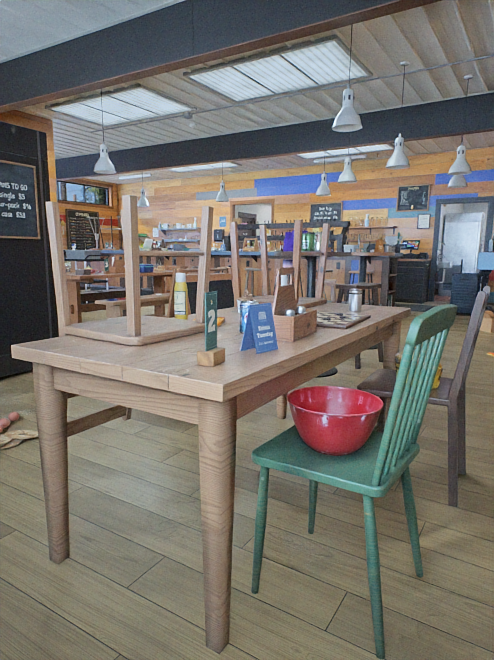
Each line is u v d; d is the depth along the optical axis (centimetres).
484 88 626.8
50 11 439.5
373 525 122.3
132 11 436.4
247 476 220.1
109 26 460.7
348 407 152.2
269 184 1198.3
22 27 471.9
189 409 119.4
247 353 136.4
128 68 455.3
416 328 105.8
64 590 146.4
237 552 164.9
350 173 675.0
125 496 201.6
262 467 138.6
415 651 125.6
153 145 963.7
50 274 407.7
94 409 311.2
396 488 210.7
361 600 143.2
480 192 951.5
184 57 419.6
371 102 688.9
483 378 398.1
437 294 1202.5
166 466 229.7
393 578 152.9
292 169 1159.5
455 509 194.3
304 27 358.5
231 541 122.3
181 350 139.8
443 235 1194.7
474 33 476.2
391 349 251.8
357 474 125.8
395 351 250.9
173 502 197.0
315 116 755.4
